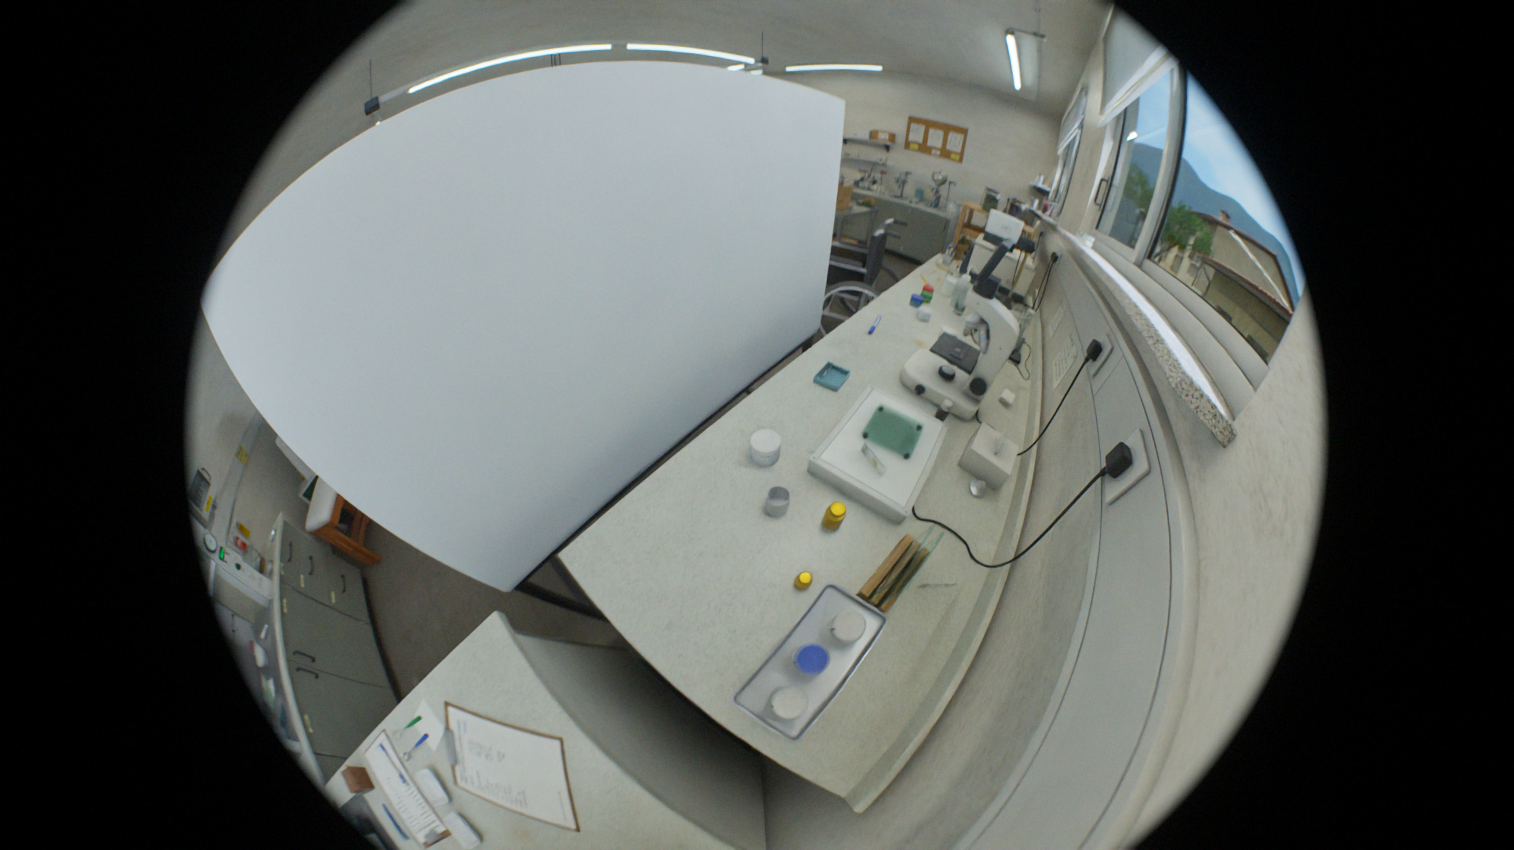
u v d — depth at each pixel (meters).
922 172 3.348
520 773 0.245
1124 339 0.329
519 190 0.278
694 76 0.316
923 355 0.896
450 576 1.225
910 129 2.919
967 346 0.775
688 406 0.880
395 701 0.539
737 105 0.418
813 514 0.636
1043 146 1.863
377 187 0.110
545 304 0.420
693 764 0.491
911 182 3.575
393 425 0.278
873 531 0.608
